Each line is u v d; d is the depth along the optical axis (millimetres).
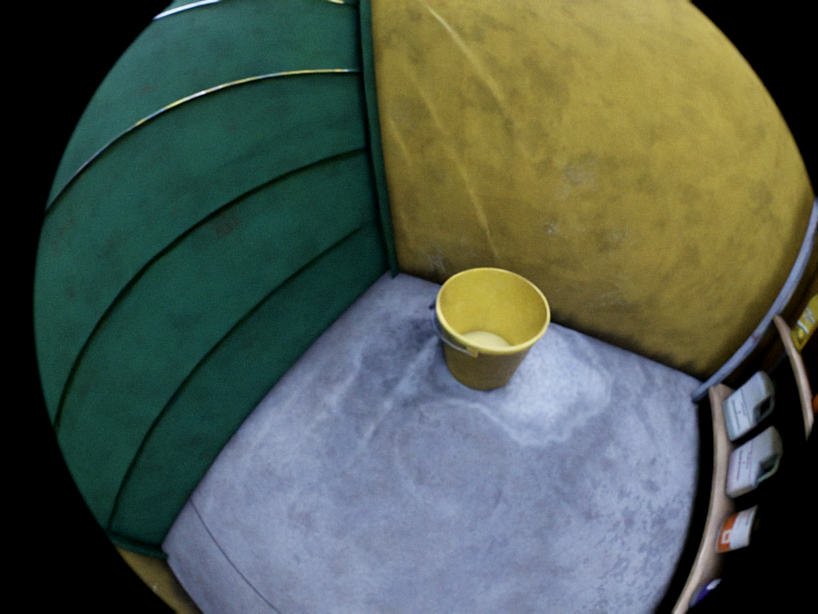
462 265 950
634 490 375
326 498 465
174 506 228
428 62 450
